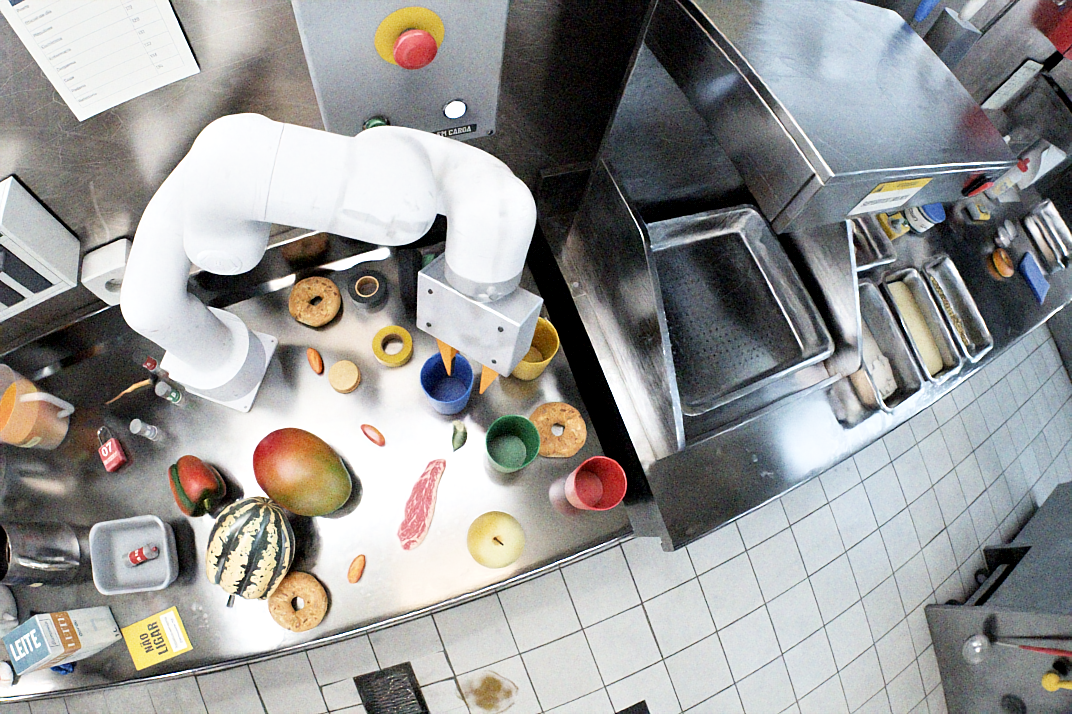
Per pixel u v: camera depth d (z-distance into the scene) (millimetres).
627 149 613
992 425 1956
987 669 1259
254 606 598
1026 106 900
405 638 1390
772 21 358
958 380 888
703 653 1476
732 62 338
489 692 1365
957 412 1939
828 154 300
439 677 1363
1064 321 2149
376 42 381
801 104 315
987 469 1866
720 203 850
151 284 445
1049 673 948
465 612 1441
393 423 711
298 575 603
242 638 580
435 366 683
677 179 725
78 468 610
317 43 358
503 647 1419
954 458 1853
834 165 296
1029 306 1034
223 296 722
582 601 1495
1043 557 1308
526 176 780
